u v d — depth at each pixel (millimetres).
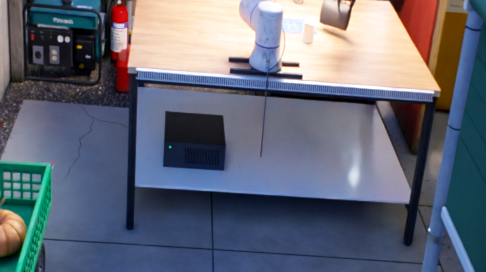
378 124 5780
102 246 4685
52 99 6079
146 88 5836
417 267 4862
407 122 6120
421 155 4806
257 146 5324
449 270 4875
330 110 5878
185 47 4749
